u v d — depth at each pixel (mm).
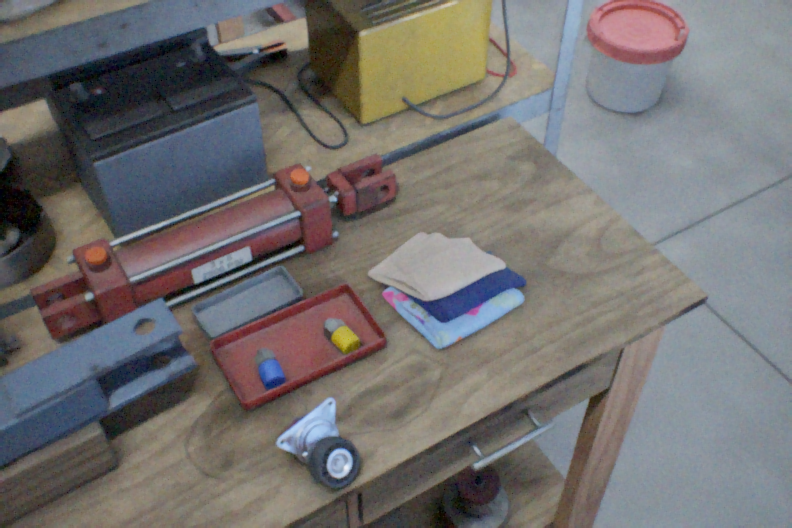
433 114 1590
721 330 2430
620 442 1656
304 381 1205
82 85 1348
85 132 1275
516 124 1593
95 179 1294
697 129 2998
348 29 1455
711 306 2486
